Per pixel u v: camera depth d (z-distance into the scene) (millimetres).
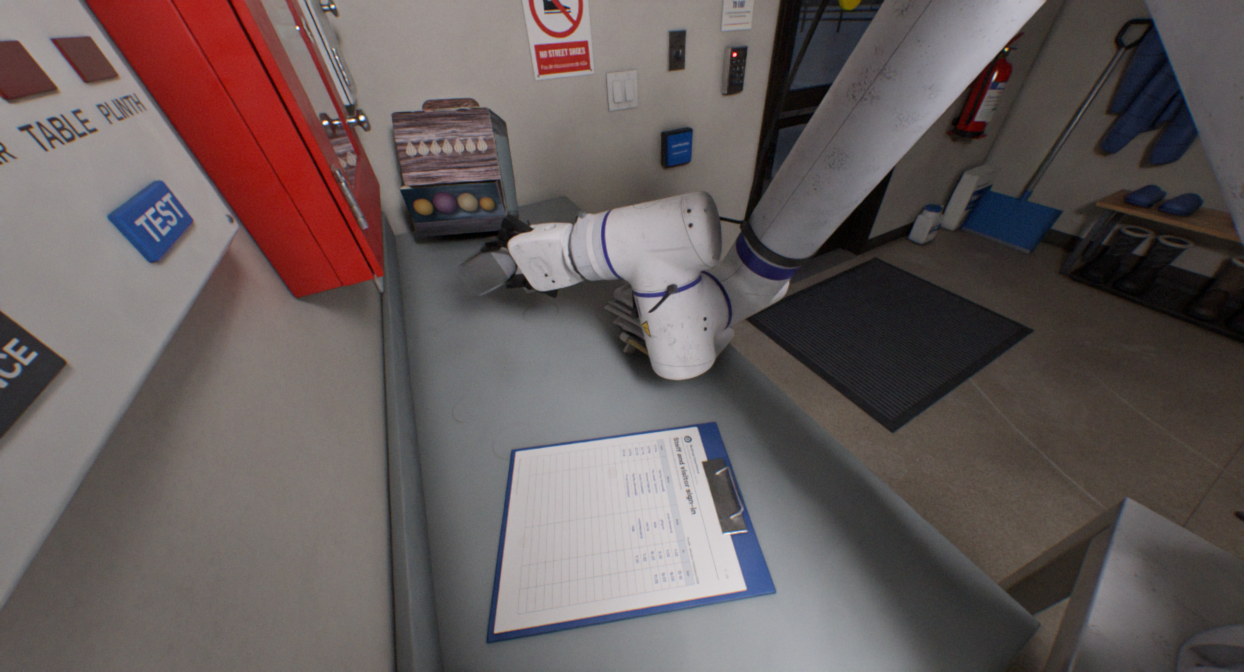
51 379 113
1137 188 2307
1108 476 1423
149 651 160
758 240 503
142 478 182
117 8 263
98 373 130
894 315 2171
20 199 125
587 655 401
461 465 577
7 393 101
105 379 131
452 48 1064
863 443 1568
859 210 2575
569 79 1245
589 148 1395
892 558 459
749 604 430
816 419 1666
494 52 1113
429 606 419
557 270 591
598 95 1314
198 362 243
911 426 1621
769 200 473
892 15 306
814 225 448
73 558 146
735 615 422
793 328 2120
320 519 311
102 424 125
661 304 515
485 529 503
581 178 1440
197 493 209
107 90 180
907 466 1484
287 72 335
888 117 339
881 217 2607
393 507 450
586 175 1443
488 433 619
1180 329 2006
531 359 747
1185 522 1293
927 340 2009
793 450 574
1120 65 2219
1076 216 2566
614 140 1424
